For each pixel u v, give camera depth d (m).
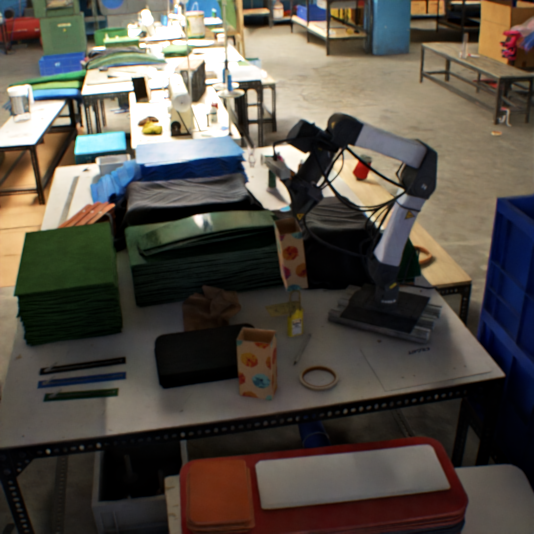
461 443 2.008
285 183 1.596
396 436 2.514
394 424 2.574
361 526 1.107
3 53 10.612
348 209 2.100
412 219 1.703
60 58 9.103
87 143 4.214
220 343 1.716
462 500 1.137
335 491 1.162
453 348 1.714
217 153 2.671
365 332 1.800
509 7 6.214
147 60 5.144
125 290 2.052
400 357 1.691
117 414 1.539
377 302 1.820
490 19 6.617
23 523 1.561
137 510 2.025
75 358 1.742
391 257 1.737
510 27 6.901
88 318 1.792
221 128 3.542
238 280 1.996
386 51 9.216
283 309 1.920
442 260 2.781
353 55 9.214
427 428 2.543
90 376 1.669
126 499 2.001
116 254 2.102
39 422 1.519
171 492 1.320
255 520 1.125
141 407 1.559
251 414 1.524
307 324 1.847
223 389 1.609
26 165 5.506
